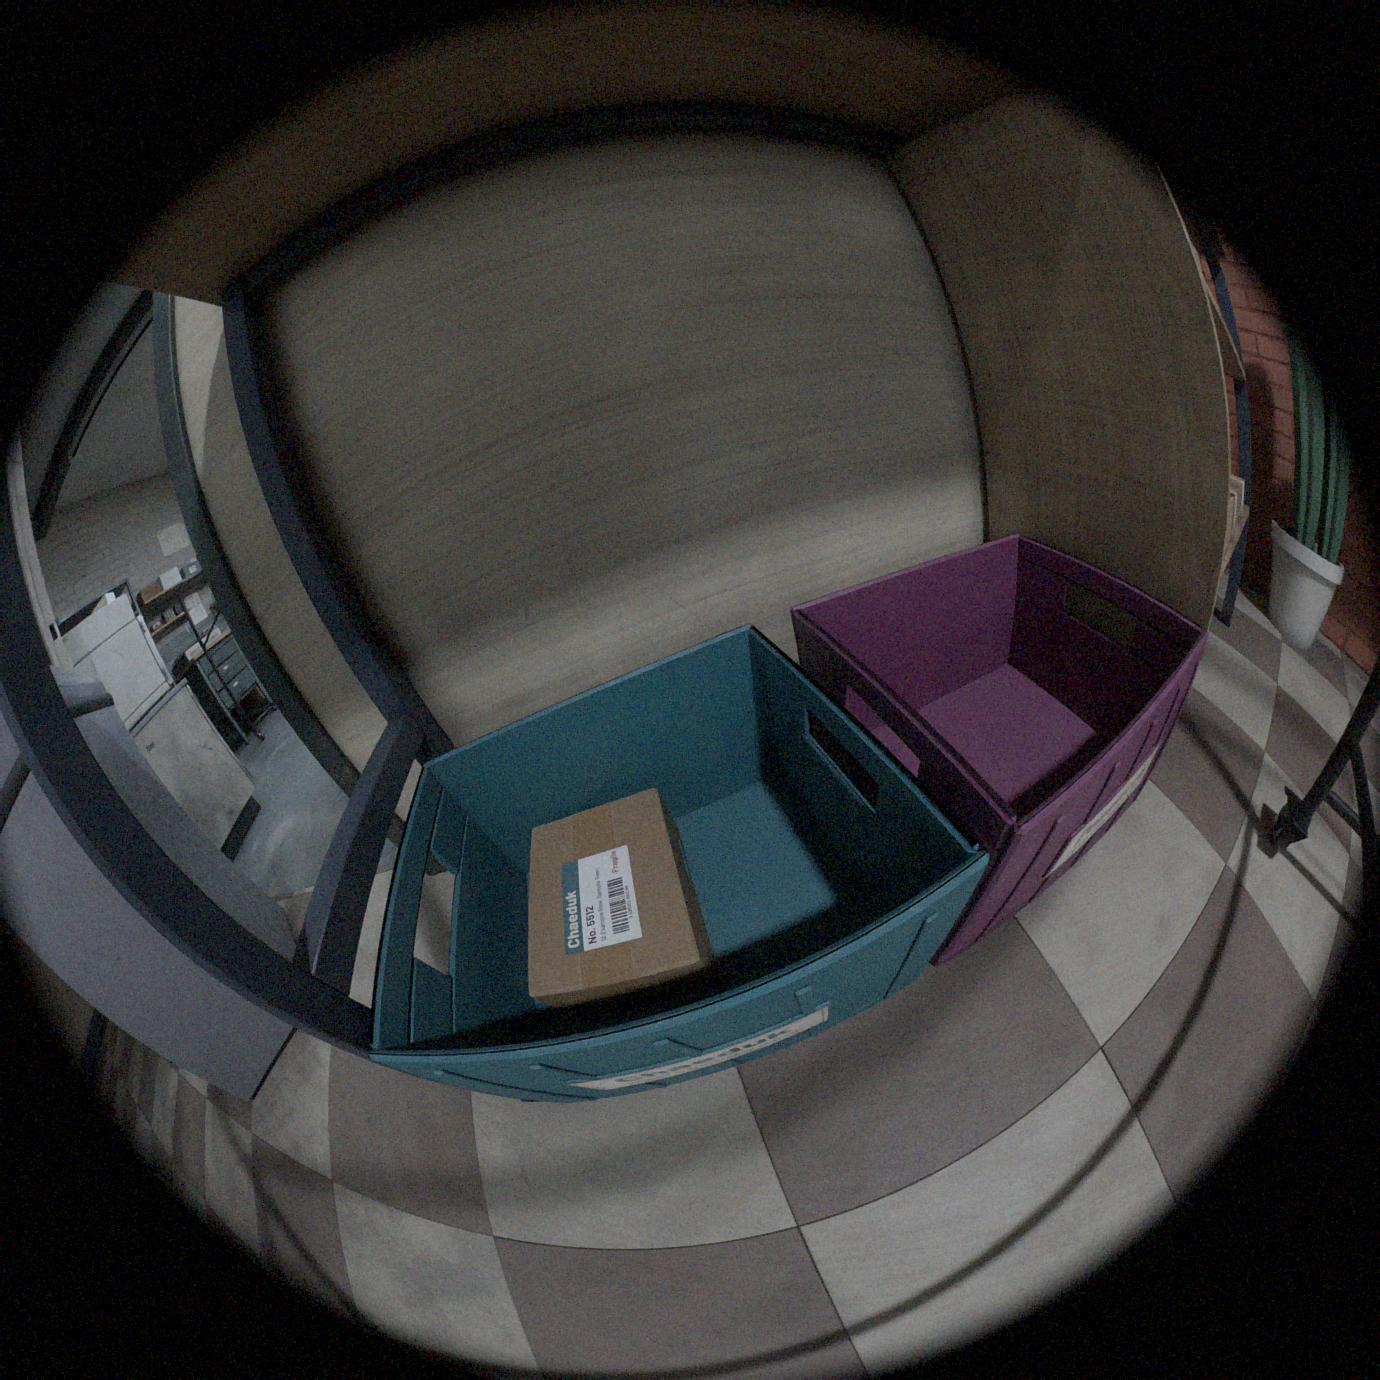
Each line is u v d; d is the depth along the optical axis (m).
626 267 0.249
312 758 1.173
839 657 0.322
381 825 0.275
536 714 0.380
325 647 0.365
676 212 0.215
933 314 0.306
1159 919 0.169
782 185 0.194
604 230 0.218
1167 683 0.154
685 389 0.335
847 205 0.211
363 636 0.336
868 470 0.414
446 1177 0.162
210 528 0.232
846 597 0.398
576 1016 0.312
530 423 0.320
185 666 1.548
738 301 0.289
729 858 0.427
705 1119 0.229
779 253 0.257
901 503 0.443
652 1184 0.175
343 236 0.118
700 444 0.368
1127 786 0.202
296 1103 0.186
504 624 0.416
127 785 0.190
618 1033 0.139
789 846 0.416
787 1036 0.214
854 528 0.449
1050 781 0.340
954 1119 0.153
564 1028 0.305
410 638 0.393
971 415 0.390
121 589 0.866
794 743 0.394
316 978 0.139
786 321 0.307
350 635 0.327
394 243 0.156
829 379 0.349
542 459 0.342
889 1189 0.118
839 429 0.382
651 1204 0.155
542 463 0.344
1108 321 0.110
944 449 0.413
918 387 0.364
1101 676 0.325
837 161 0.160
